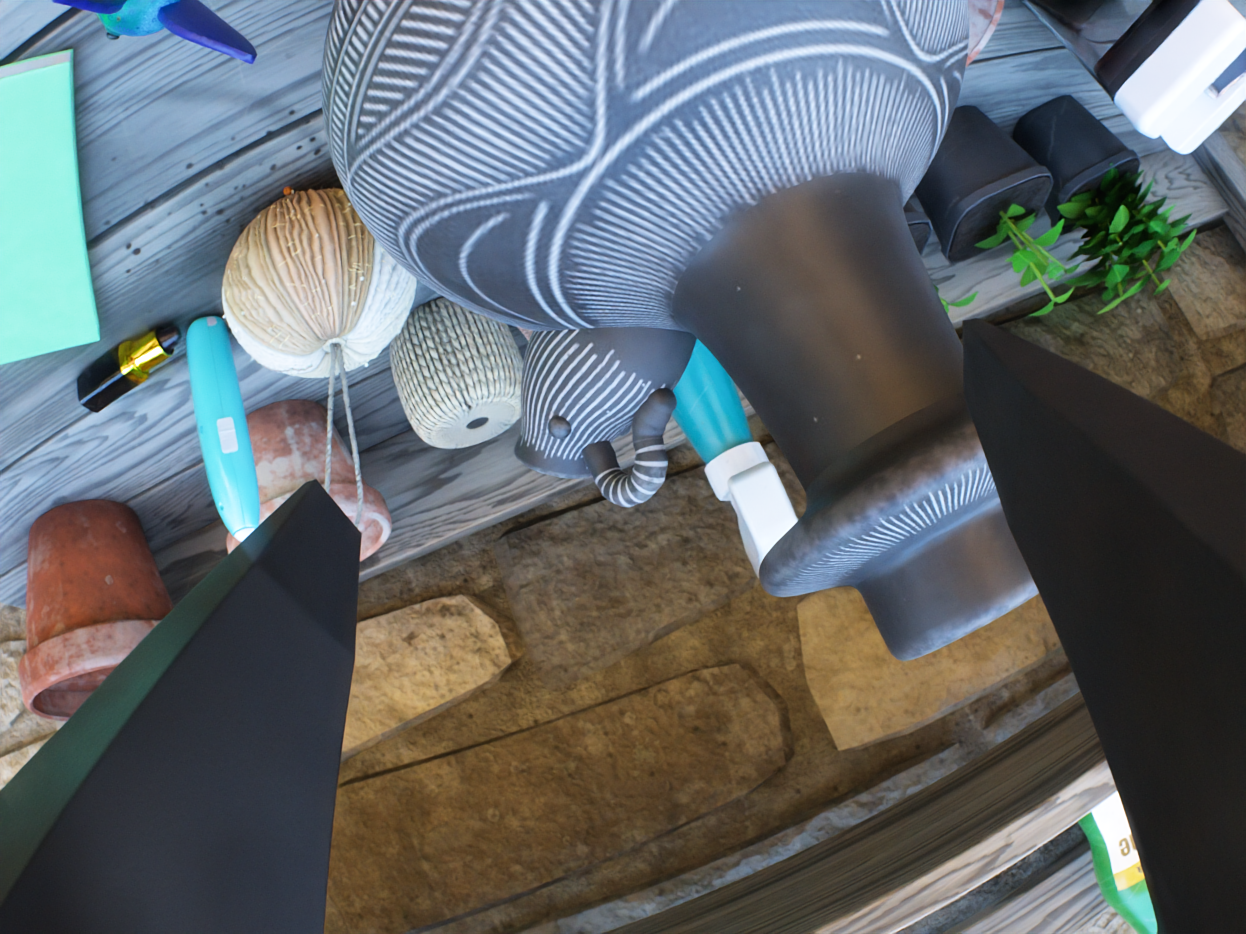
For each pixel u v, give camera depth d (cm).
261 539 7.3
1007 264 60.5
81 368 34.7
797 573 15.3
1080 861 45.4
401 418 56.7
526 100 14.4
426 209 17.2
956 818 38.9
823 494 16.0
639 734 55.5
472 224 17.2
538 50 13.6
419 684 56.5
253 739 6.5
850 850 43.9
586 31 13.4
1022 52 43.2
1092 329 62.5
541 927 51.3
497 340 45.0
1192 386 61.7
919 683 55.2
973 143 45.5
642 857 53.3
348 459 48.4
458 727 56.7
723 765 54.5
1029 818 32.8
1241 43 25.9
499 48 13.7
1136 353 61.6
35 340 29.6
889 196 16.8
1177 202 62.4
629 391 21.8
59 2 10.7
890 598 15.5
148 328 35.2
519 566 59.2
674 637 58.0
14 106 18.8
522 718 56.8
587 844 53.2
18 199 22.5
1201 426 60.5
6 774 54.9
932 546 14.7
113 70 21.3
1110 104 52.5
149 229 29.6
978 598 14.2
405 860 53.0
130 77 22.1
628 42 13.5
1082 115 48.0
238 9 22.2
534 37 13.5
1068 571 5.7
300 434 46.4
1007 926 44.5
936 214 48.8
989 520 14.5
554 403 22.9
